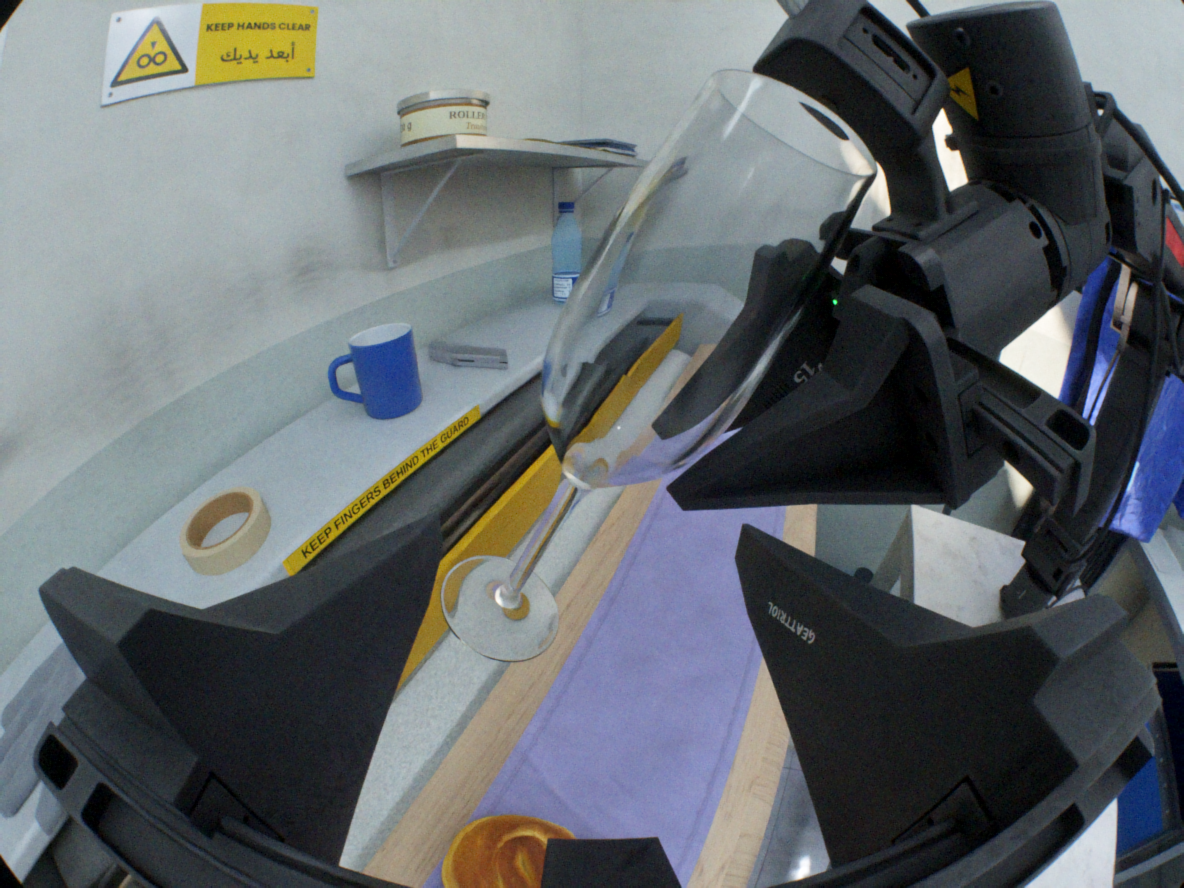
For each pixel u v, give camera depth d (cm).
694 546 47.2
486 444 70.9
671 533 48.9
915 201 9.8
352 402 53.2
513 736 29.1
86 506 23.1
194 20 15.4
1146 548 56.9
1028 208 7.9
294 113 35.5
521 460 60.3
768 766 26.3
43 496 17.4
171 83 18.2
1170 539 54.1
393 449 43.7
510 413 79.1
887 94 6.8
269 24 24.4
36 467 16.5
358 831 20.9
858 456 11.5
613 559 45.9
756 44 71.4
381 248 58.6
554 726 29.9
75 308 18.8
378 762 26.2
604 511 55.9
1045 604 29.4
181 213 27.8
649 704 31.7
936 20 5.7
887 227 10.9
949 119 8.9
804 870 69.4
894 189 10.6
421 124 43.6
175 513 32.4
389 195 55.8
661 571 44.2
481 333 74.7
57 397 18.6
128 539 28.7
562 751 28.1
